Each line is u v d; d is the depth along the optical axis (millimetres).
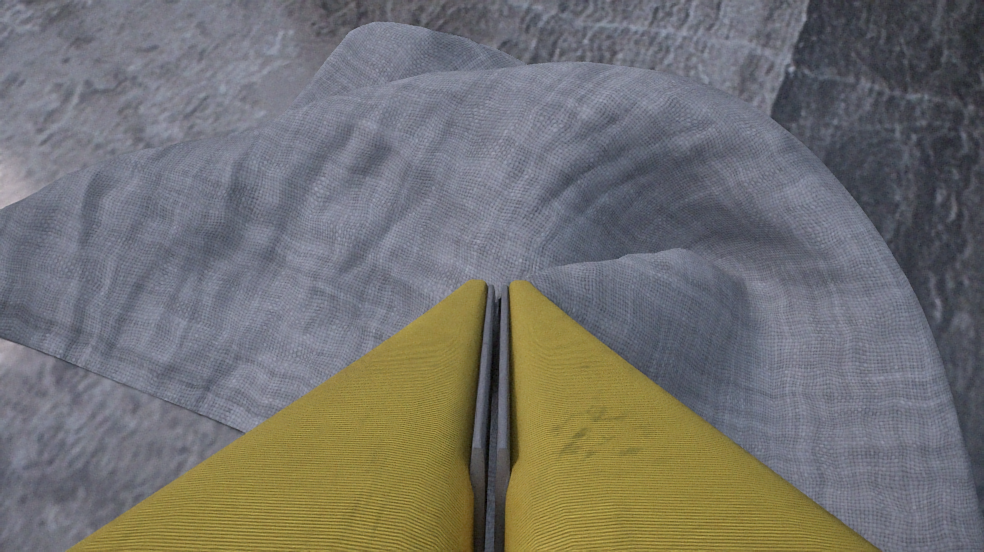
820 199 157
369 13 218
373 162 169
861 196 196
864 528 152
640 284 141
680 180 168
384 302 168
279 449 58
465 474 61
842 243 156
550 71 162
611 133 158
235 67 208
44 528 154
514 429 68
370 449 59
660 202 174
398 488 53
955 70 216
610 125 158
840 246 156
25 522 155
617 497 52
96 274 173
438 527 51
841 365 163
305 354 168
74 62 208
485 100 161
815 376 167
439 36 180
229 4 219
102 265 173
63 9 216
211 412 164
